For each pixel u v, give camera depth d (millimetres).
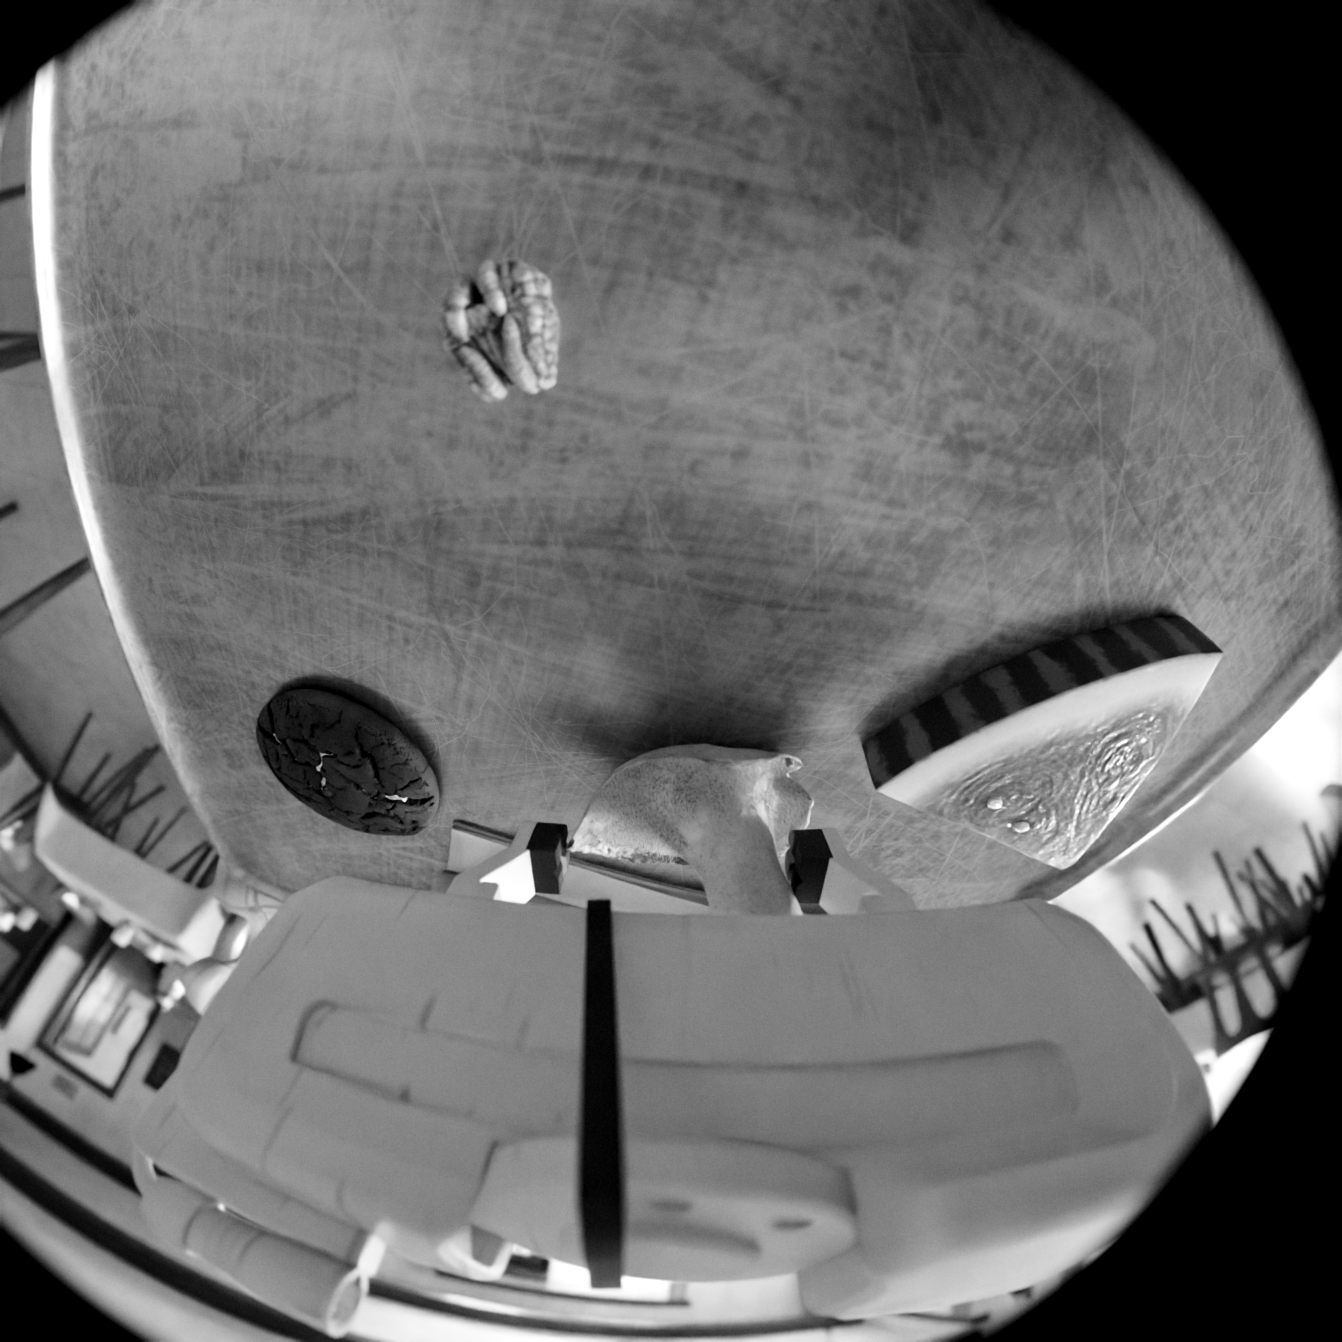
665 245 84
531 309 87
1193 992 1281
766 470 109
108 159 76
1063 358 75
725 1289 3267
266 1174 53
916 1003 73
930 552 111
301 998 85
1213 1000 993
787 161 69
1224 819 1107
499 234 88
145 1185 52
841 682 141
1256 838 1121
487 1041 79
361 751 186
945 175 62
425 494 130
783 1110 62
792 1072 68
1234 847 1178
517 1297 3027
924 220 69
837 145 64
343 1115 62
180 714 227
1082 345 72
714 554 125
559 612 146
